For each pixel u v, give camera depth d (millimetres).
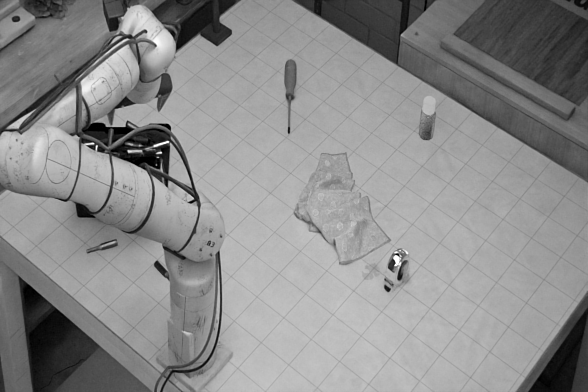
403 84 3026
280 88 3000
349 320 2527
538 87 3195
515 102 3183
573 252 2675
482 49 3317
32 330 3615
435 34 3358
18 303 2834
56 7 3020
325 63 3069
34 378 3502
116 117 2910
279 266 2618
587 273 2636
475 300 2574
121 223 2040
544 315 2554
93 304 2532
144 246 2642
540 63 3286
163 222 2104
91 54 2976
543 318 2549
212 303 2329
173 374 2412
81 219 2689
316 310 2541
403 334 2507
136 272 2593
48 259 2609
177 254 2248
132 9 2090
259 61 3066
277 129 2902
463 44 3302
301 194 2749
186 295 2288
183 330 2341
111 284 2569
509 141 2902
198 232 2179
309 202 2698
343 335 2500
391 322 2527
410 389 2417
